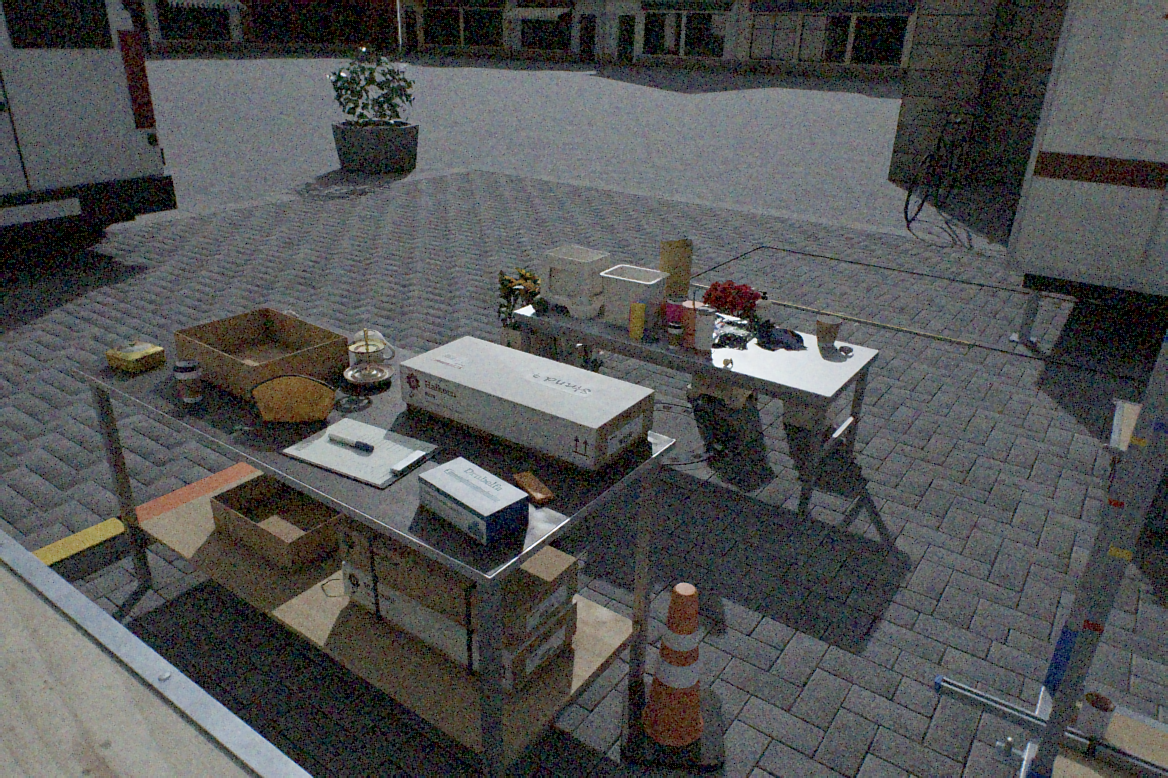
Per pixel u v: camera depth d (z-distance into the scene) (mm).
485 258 6534
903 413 4042
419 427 2036
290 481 1801
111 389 2207
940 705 2268
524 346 3761
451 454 1912
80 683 483
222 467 3356
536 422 1871
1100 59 4298
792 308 5553
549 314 3677
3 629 523
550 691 1980
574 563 2036
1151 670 2420
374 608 2192
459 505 1603
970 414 4053
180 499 3028
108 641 512
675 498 3238
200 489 3097
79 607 541
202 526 2581
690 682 2041
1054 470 3543
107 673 491
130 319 4973
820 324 3365
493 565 1522
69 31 5441
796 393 2996
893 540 3012
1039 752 1581
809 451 3068
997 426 3936
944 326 5296
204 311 5143
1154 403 1731
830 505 3225
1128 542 1365
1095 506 3275
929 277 6387
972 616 2632
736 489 3316
